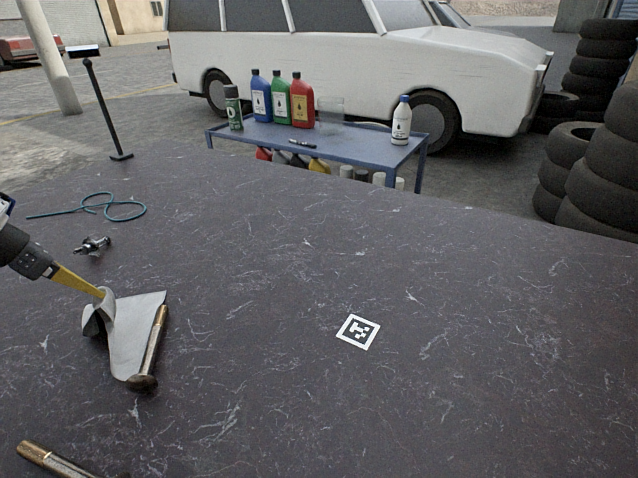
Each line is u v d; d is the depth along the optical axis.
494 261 0.683
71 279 0.429
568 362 0.486
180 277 0.659
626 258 0.683
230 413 0.434
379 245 0.736
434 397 0.448
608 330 0.532
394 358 0.499
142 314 0.578
